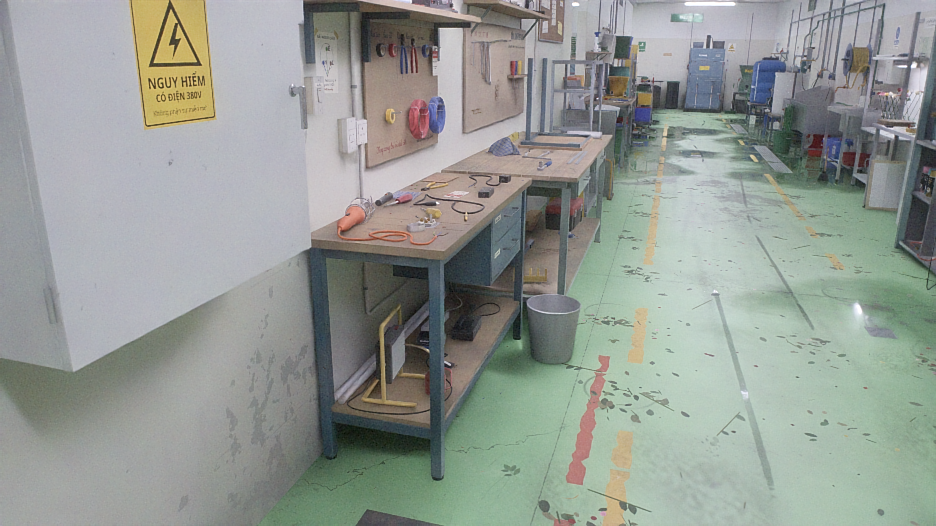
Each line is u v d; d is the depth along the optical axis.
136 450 1.544
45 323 1.071
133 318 1.206
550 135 4.845
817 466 2.398
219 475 1.868
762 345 3.426
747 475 2.349
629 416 2.742
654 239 5.418
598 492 2.251
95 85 1.073
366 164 2.596
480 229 2.520
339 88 2.340
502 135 4.708
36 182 0.990
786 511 2.157
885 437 2.581
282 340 2.133
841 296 4.144
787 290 4.247
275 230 1.636
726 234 5.593
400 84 2.821
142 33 1.159
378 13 2.389
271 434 2.119
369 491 2.256
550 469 2.386
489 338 2.960
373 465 2.401
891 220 6.154
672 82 18.707
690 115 17.317
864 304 4.004
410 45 2.757
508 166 3.600
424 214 2.500
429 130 3.218
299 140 1.703
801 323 3.714
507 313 3.249
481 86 4.000
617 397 2.896
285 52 1.601
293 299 2.176
